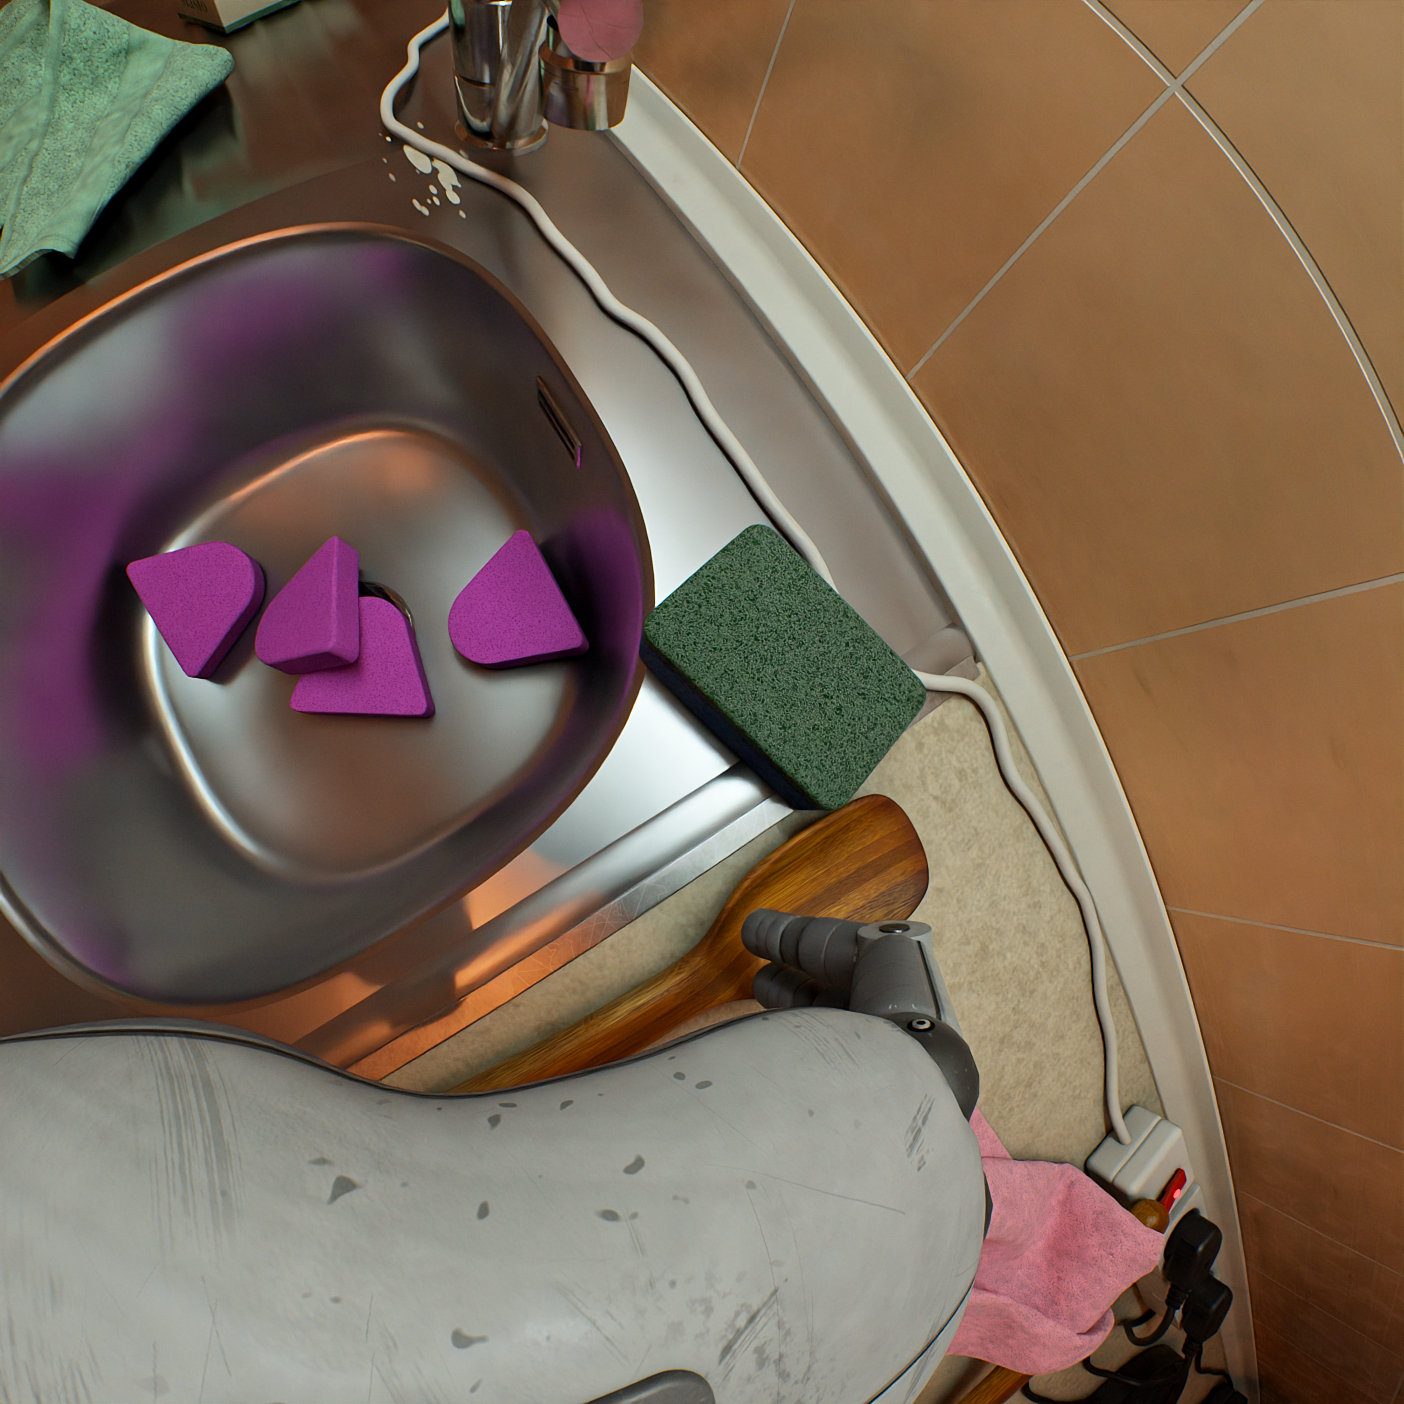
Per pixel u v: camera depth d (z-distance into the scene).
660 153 0.208
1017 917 0.238
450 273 0.198
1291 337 0.090
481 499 0.326
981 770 0.236
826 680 0.182
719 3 0.136
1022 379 0.167
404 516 0.313
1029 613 0.223
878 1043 0.052
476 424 0.304
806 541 0.216
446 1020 0.166
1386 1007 0.137
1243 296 0.094
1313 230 0.070
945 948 0.225
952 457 0.214
